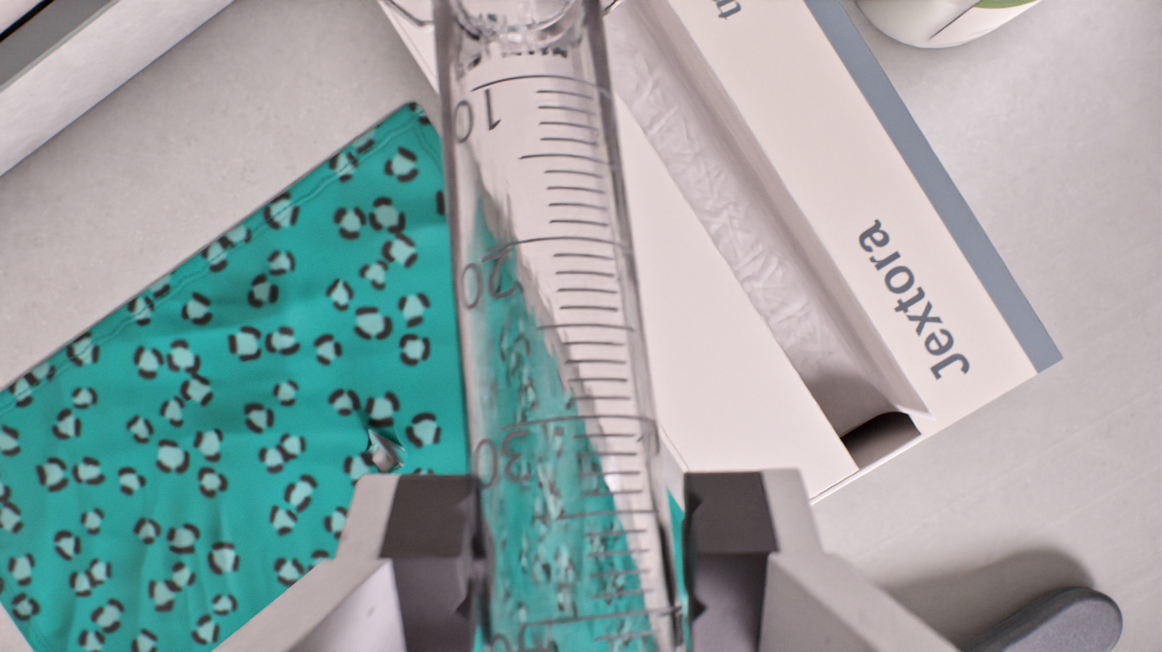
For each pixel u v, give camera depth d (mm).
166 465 421
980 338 306
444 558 114
